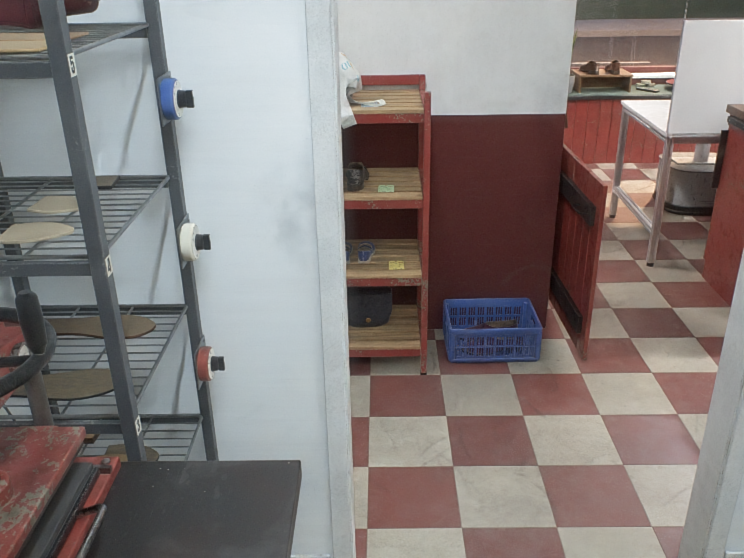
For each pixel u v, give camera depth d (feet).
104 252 3.668
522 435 9.051
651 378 10.163
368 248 10.406
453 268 11.073
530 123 10.140
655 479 8.288
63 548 3.425
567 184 10.378
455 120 10.128
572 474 8.386
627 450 8.760
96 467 3.857
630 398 9.735
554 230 10.805
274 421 6.105
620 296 12.464
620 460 8.596
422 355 10.193
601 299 12.374
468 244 10.907
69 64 3.274
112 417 4.168
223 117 5.037
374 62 9.807
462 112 10.083
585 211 9.589
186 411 6.067
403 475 8.413
